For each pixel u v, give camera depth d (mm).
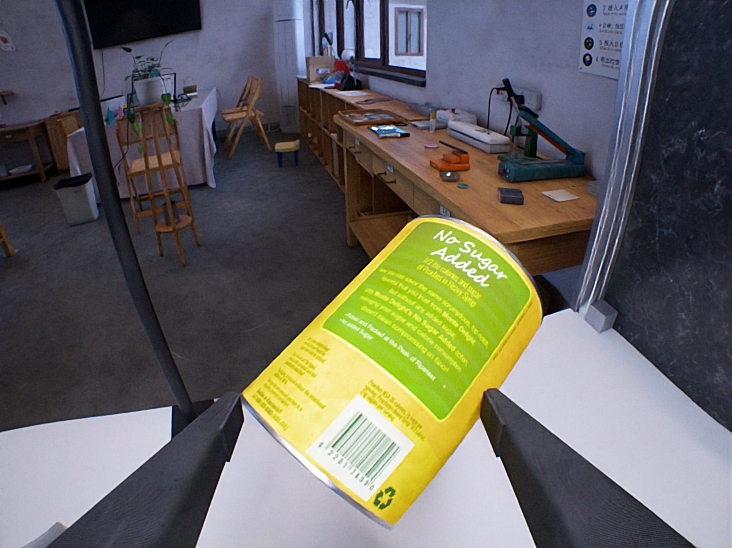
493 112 1701
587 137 1200
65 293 2045
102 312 1895
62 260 2407
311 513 367
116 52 4326
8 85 4020
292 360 130
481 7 1563
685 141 412
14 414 1260
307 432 109
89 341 1687
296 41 4690
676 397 458
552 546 70
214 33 4674
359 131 1731
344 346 126
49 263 2373
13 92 4073
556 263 1026
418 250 146
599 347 567
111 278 2193
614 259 576
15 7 3702
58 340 1675
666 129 436
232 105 5269
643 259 523
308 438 108
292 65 4863
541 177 1154
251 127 5515
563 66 1214
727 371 397
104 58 4304
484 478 397
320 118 3975
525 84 1442
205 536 333
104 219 3013
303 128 4892
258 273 2227
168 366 398
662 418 432
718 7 343
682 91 397
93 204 2965
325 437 109
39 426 426
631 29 408
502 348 135
